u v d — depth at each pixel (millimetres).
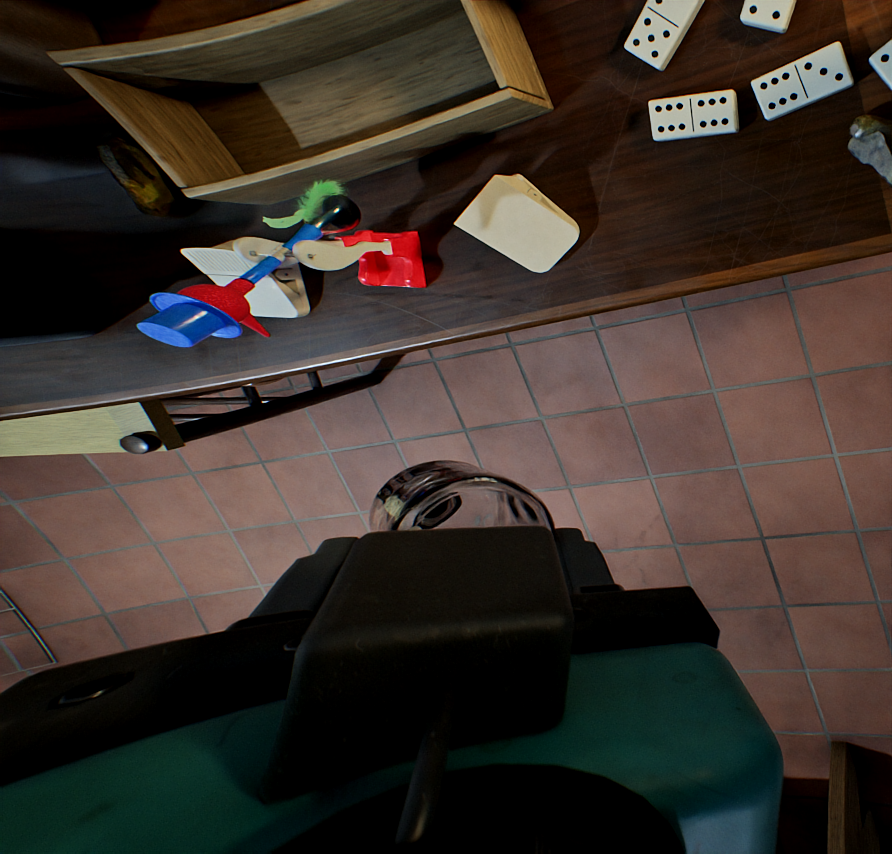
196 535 1810
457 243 427
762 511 1374
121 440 1085
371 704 83
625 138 377
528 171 398
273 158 431
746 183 369
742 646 1506
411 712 85
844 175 355
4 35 413
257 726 94
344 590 91
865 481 1293
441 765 74
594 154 385
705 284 396
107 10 429
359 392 1530
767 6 330
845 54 336
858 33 332
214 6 413
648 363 1323
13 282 474
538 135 389
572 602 130
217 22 416
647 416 1365
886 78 328
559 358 1370
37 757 96
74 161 471
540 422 1436
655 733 94
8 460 1815
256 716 96
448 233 426
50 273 487
